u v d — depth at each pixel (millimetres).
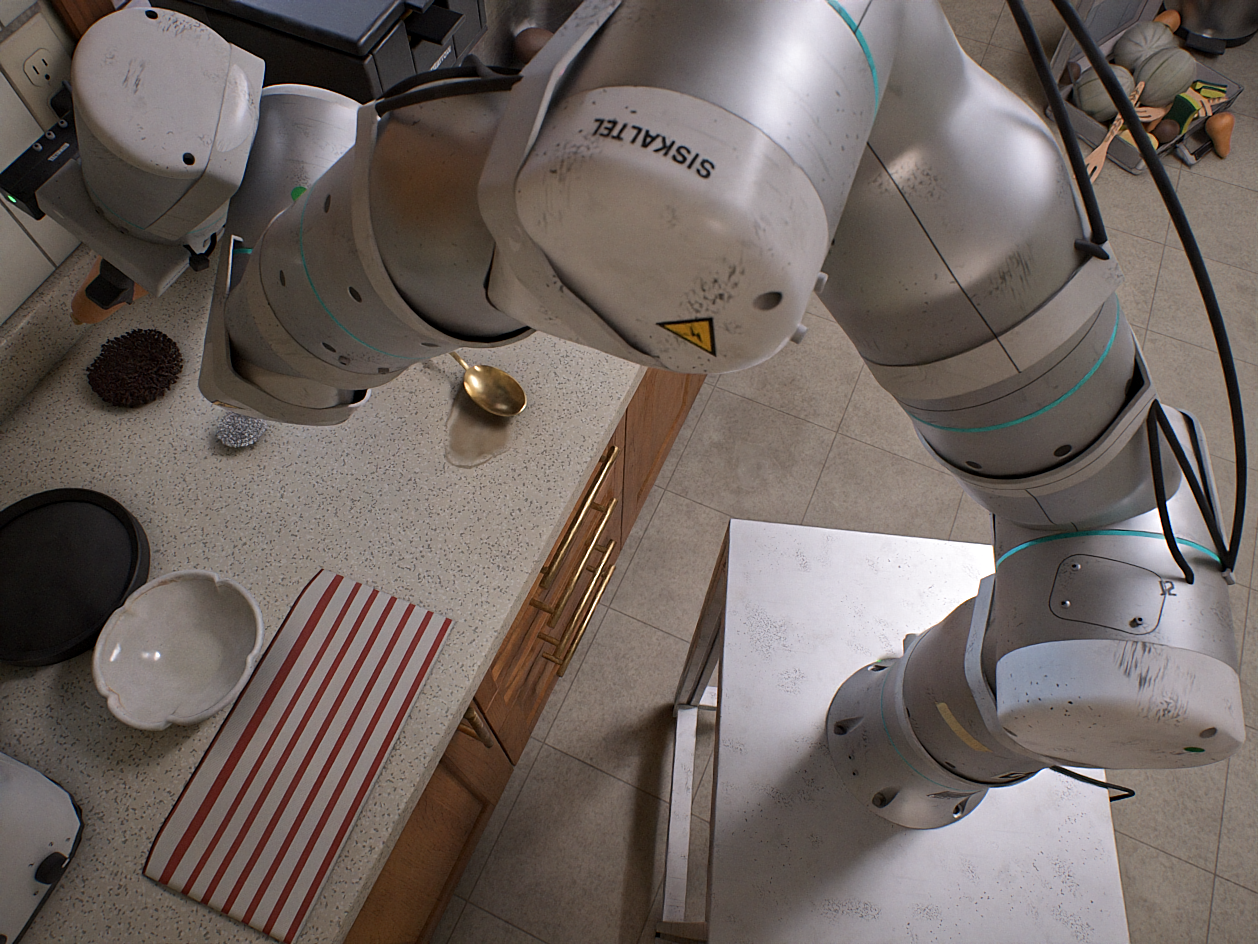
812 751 823
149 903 719
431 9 797
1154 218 2294
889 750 722
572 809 1607
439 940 1507
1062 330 333
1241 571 1830
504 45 1417
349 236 350
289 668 808
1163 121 2300
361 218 335
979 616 551
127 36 480
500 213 253
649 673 1726
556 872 1558
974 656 540
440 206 303
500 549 868
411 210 311
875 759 757
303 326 431
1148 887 1549
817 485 1922
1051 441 385
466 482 902
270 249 436
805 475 1934
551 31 1488
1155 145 2307
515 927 1517
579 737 1668
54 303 937
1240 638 1762
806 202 236
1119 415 385
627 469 1402
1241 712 440
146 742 780
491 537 874
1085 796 805
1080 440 388
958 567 911
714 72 227
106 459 914
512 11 1404
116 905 719
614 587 1810
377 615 831
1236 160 2394
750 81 228
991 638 521
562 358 976
